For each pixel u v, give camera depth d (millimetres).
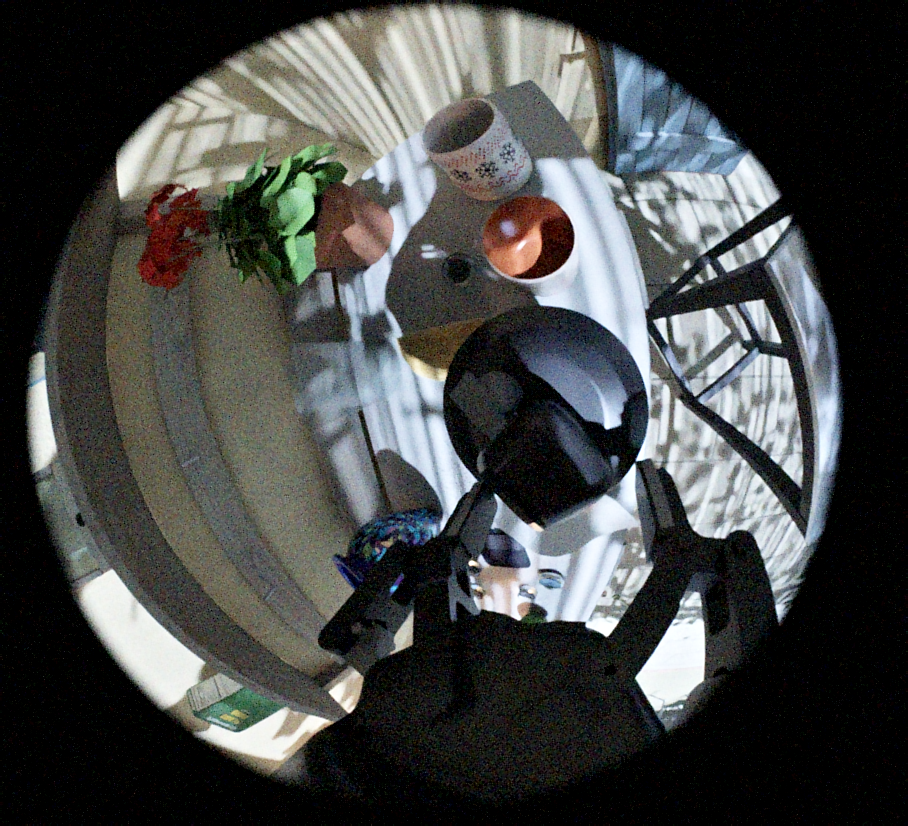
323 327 394
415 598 57
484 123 120
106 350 91
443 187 221
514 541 313
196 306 219
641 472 62
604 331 66
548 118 107
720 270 299
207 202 154
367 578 77
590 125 266
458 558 82
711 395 459
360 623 56
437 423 346
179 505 191
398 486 456
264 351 330
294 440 377
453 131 135
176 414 189
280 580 282
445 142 148
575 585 270
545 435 58
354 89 181
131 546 68
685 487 657
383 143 427
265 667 152
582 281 181
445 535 92
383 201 278
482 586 406
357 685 355
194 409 213
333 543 419
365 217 229
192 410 210
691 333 534
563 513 59
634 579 873
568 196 151
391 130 373
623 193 490
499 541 331
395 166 242
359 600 66
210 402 254
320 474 416
